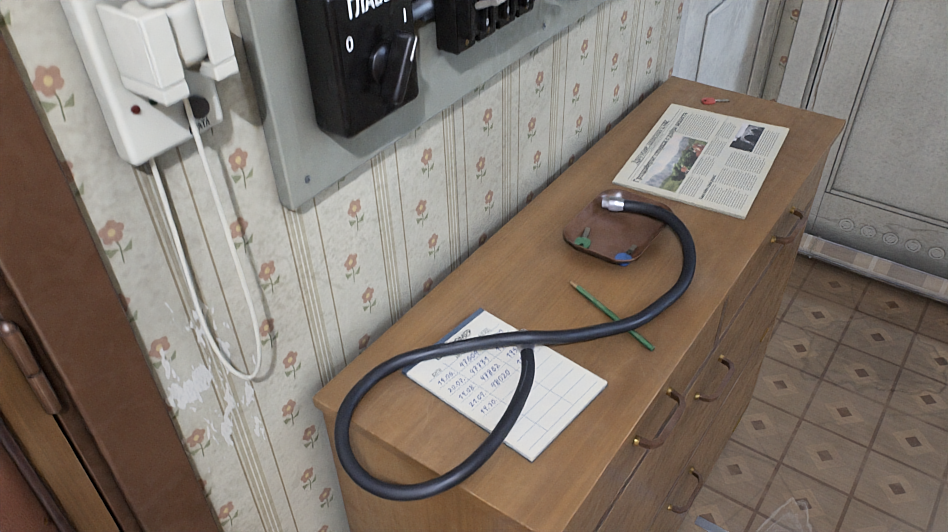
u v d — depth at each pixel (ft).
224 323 2.523
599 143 4.368
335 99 2.306
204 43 1.824
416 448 2.783
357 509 3.430
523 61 3.498
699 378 3.797
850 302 7.390
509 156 3.715
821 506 5.721
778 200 3.904
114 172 1.997
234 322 2.564
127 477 2.366
